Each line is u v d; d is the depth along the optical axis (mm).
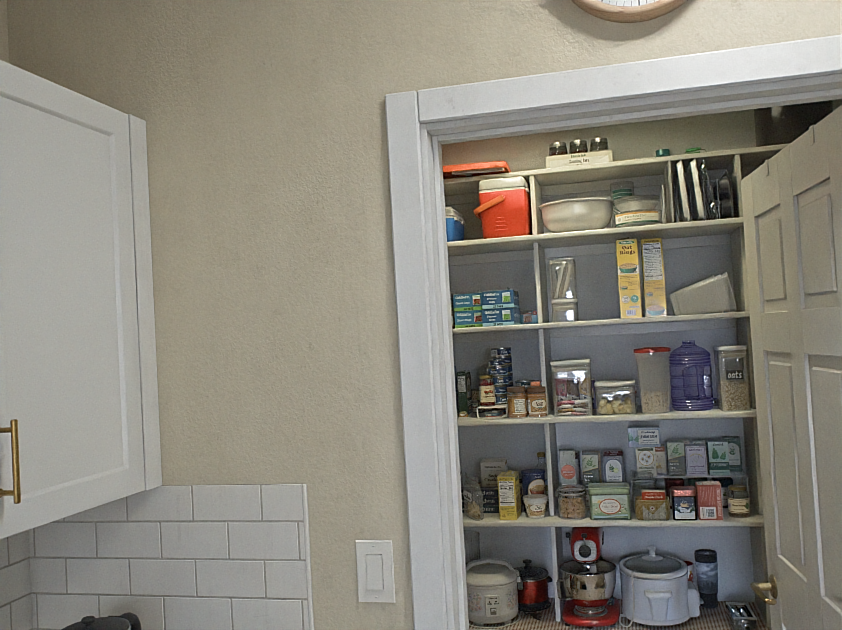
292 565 1602
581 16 1494
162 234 1692
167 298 1687
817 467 1816
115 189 1592
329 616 1590
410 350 1544
